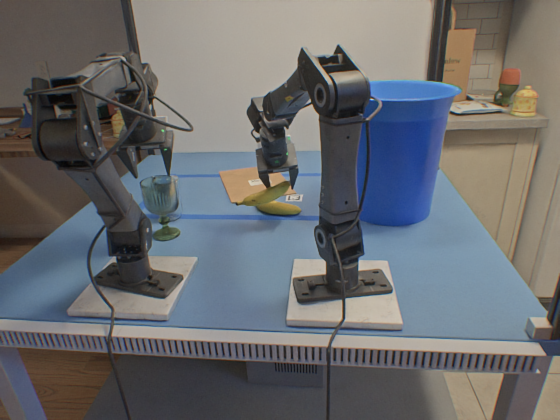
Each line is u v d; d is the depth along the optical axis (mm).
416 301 795
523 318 735
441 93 1081
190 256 992
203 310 804
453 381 1619
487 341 694
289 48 1552
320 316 746
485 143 1806
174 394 1344
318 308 766
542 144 1802
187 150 1778
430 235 1025
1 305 849
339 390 1326
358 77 656
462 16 2116
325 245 761
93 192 716
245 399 1313
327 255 763
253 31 1541
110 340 729
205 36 1569
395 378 1358
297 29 1520
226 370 1427
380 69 1545
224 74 1622
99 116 2350
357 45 1519
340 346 702
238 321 769
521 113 1733
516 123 1712
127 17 1550
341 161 711
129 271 830
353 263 783
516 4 2007
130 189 1418
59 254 1032
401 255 948
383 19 1472
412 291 824
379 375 1373
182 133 1748
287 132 1692
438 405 1255
